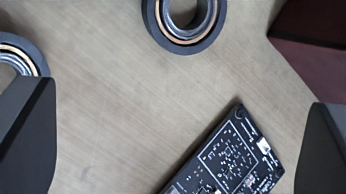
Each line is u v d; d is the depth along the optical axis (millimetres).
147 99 194
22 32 163
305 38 201
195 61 202
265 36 219
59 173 181
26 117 82
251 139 222
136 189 200
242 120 216
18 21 162
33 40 166
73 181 184
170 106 200
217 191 215
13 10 160
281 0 220
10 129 78
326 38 194
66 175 182
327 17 200
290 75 233
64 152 180
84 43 176
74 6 171
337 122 90
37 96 89
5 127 79
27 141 84
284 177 245
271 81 227
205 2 192
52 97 99
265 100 227
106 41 180
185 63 200
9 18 160
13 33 154
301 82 237
